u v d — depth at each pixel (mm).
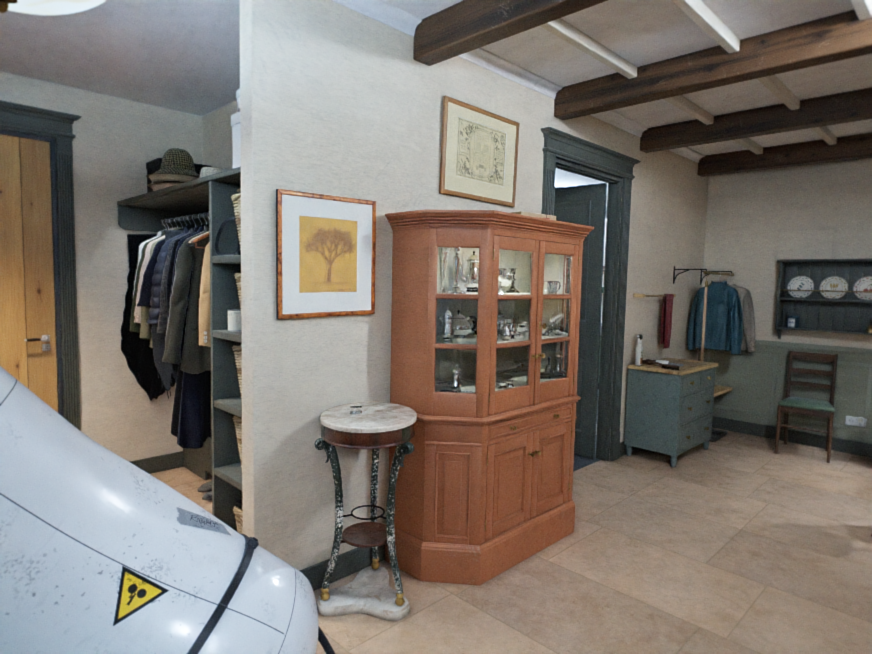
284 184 2403
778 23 2764
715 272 5318
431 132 2993
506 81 3405
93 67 3290
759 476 4393
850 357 5047
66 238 3666
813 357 5182
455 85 3097
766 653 2262
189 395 3468
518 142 3484
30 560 241
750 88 3671
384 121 2763
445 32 2694
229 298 2892
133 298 3809
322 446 2424
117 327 3940
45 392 3665
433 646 2259
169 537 289
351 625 2384
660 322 5248
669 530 3383
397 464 2421
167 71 3328
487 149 3297
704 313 5210
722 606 2589
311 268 2508
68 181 3653
